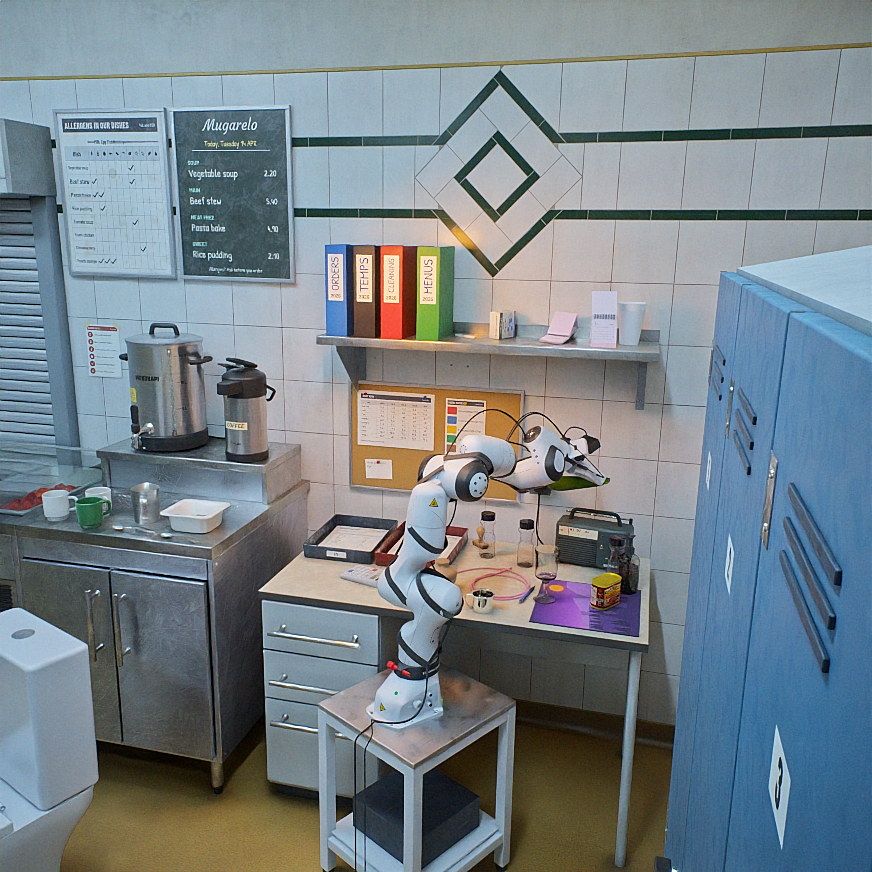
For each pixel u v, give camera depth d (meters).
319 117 2.860
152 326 2.996
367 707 2.271
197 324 3.174
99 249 3.191
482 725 2.232
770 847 0.450
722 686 0.713
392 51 2.752
